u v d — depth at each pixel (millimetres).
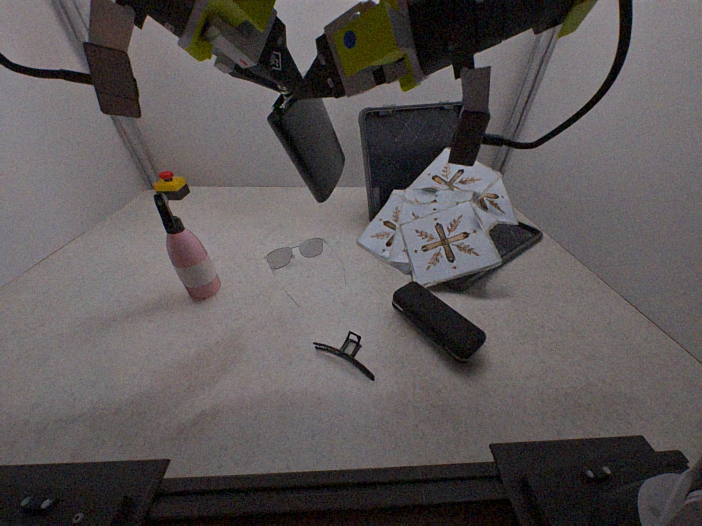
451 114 726
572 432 318
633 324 458
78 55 637
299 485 250
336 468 284
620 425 326
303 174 295
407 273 549
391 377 369
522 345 418
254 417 323
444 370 380
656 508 177
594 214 571
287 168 883
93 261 560
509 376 375
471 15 161
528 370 383
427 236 553
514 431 318
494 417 330
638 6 479
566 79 638
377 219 638
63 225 602
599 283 546
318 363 383
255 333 423
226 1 146
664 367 392
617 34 517
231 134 806
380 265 575
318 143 293
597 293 521
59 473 246
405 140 657
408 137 660
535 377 375
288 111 244
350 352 400
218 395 343
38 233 551
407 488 250
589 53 577
